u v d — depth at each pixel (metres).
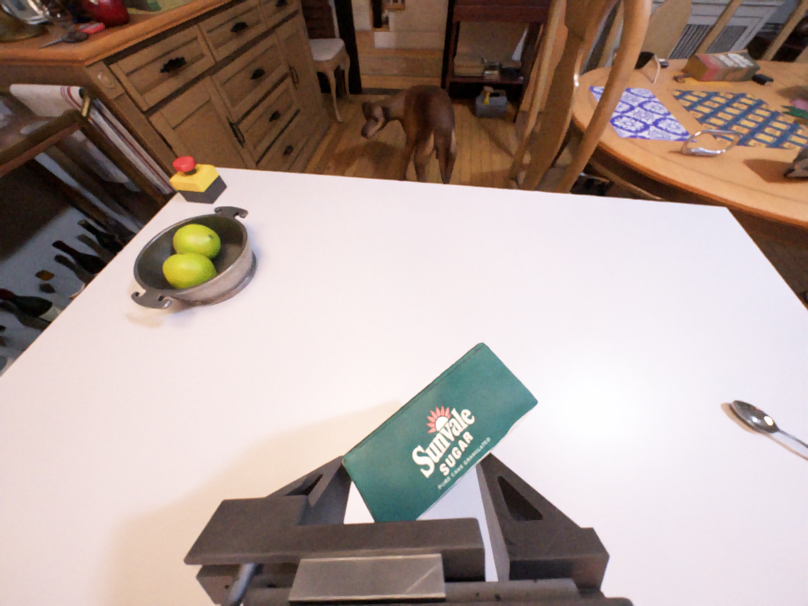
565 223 0.515
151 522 0.276
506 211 0.537
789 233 0.587
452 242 0.491
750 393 0.337
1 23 0.735
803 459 0.297
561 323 0.396
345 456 0.109
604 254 0.470
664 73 0.940
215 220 0.455
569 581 0.062
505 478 0.106
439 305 0.417
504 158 2.007
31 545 0.266
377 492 0.104
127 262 0.477
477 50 2.289
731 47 1.882
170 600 0.244
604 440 0.311
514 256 0.470
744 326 0.389
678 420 0.321
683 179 0.593
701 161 0.632
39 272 0.895
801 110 0.769
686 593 0.241
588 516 0.273
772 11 1.711
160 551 0.263
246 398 0.344
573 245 0.483
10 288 0.919
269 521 0.077
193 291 0.370
